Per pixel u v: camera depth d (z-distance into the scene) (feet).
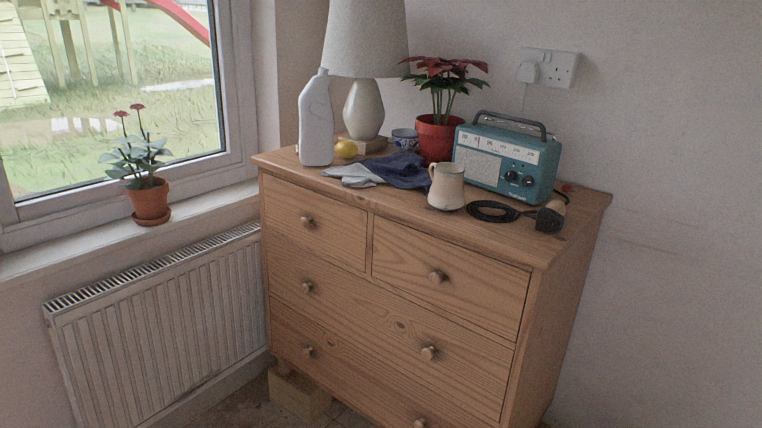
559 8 3.859
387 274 3.862
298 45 5.127
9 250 3.888
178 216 4.648
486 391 3.583
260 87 5.251
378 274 3.928
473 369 3.597
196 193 5.118
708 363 3.974
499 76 4.341
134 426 4.561
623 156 3.897
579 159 4.123
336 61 4.180
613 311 4.345
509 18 4.129
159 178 4.543
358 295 4.166
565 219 3.469
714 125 3.456
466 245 3.292
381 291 3.967
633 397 4.477
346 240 4.045
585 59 3.854
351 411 5.678
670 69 3.519
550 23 3.936
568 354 4.767
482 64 3.945
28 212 3.956
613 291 4.289
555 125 4.162
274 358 6.301
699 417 4.154
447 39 4.548
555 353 4.243
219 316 4.981
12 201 3.844
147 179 4.542
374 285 3.998
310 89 3.978
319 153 4.203
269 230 4.707
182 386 4.884
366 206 3.776
